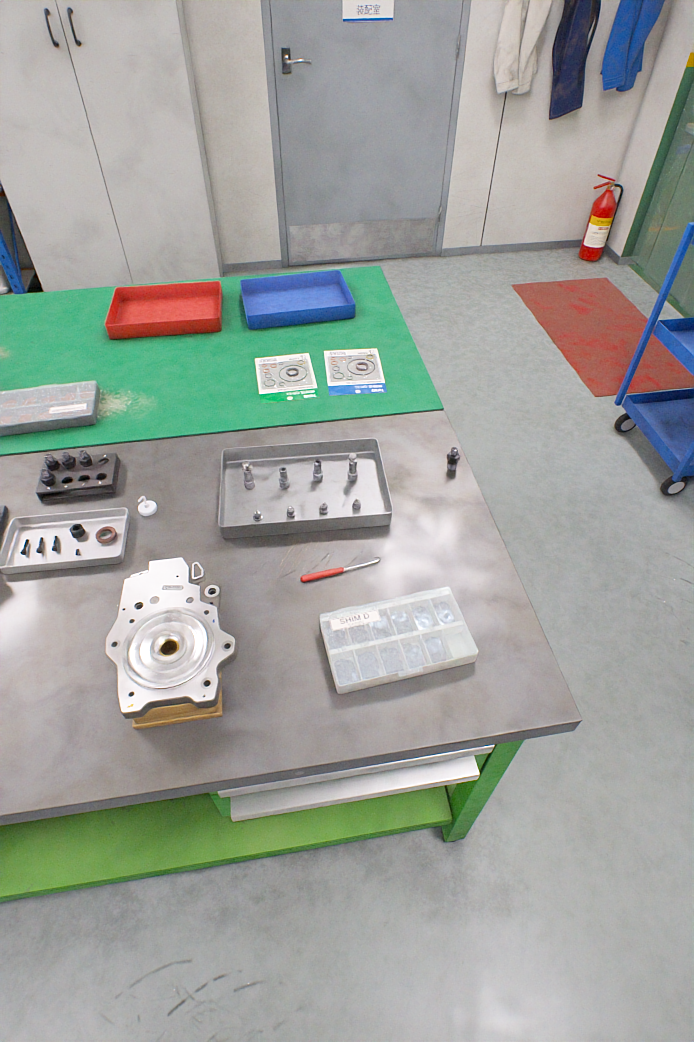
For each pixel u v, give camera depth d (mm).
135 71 2357
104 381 1330
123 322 1502
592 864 1394
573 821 1459
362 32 2737
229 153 3023
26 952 1275
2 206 3028
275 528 1007
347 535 1020
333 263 3556
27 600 928
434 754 801
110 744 774
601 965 1261
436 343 2948
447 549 999
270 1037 1182
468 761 939
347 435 1201
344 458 1153
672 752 1573
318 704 813
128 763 758
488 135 3156
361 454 1160
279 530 1012
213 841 1255
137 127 2501
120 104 2430
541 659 859
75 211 2703
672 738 1599
